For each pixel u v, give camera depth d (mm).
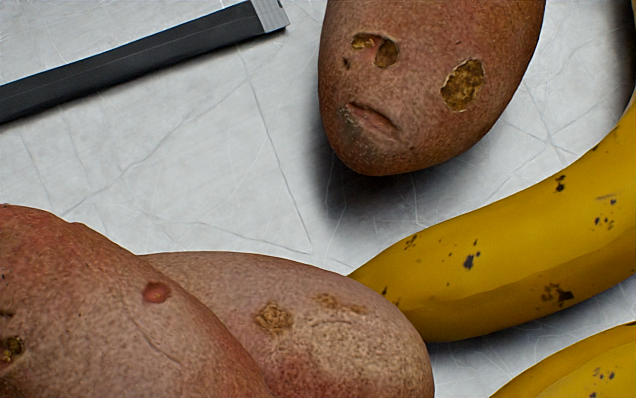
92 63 452
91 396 318
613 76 473
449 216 451
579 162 426
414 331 396
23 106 446
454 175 456
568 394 386
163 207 444
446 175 456
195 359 326
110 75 452
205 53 464
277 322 379
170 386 322
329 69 427
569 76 471
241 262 391
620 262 419
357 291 393
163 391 321
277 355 376
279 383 375
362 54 419
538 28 439
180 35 458
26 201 442
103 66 452
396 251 422
